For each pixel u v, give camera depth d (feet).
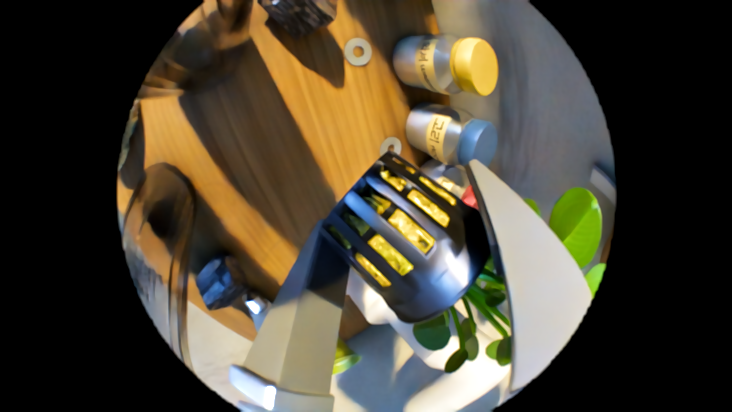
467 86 0.525
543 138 0.614
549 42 0.345
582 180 0.496
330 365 0.205
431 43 0.528
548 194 0.693
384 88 0.735
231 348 1.461
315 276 0.246
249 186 0.633
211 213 0.588
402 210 0.213
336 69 0.616
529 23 0.364
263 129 0.585
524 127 0.675
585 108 0.357
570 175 0.551
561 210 0.215
